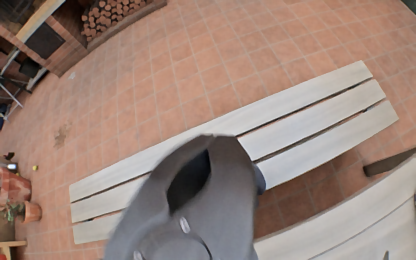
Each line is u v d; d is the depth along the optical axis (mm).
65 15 1480
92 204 682
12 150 1879
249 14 1419
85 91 1640
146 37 1641
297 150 566
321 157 539
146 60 1516
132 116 1345
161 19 1688
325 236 230
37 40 1367
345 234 222
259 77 1193
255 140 610
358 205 229
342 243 219
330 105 582
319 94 604
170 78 1370
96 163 1300
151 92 1372
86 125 1469
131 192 655
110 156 1283
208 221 70
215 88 1243
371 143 882
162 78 1391
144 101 1361
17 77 2155
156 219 72
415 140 792
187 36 1489
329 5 1279
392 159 600
